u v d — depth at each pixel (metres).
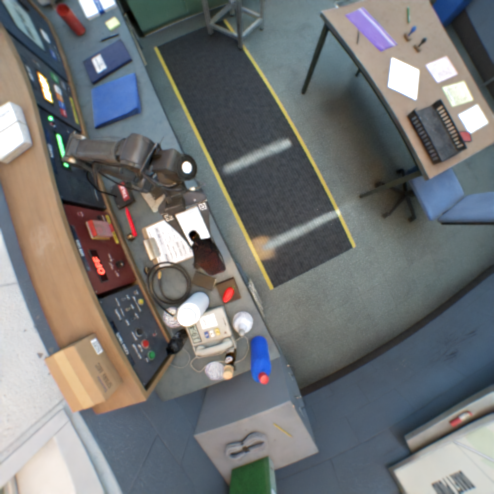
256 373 0.623
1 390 0.373
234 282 0.830
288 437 0.870
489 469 0.655
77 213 0.638
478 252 1.613
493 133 0.901
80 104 0.882
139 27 1.697
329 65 1.677
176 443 0.750
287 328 1.591
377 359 1.462
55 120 0.672
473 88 0.911
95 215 0.734
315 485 0.812
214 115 1.653
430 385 1.003
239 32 1.479
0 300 0.438
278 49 1.682
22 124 0.542
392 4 0.930
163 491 0.574
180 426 0.839
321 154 1.643
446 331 1.298
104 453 0.486
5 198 0.553
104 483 0.453
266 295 1.601
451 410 0.769
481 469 0.659
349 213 1.625
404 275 1.606
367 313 1.595
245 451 0.832
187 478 0.684
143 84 0.885
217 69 1.671
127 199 0.834
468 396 0.847
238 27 1.436
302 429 0.872
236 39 1.575
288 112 1.656
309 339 1.588
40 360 0.464
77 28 0.861
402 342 1.478
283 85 1.666
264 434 0.871
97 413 0.524
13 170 0.554
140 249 0.855
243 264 1.610
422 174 0.918
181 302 0.839
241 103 1.658
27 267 0.542
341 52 1.684
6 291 0.460
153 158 0.408
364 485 0.739
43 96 0.638
